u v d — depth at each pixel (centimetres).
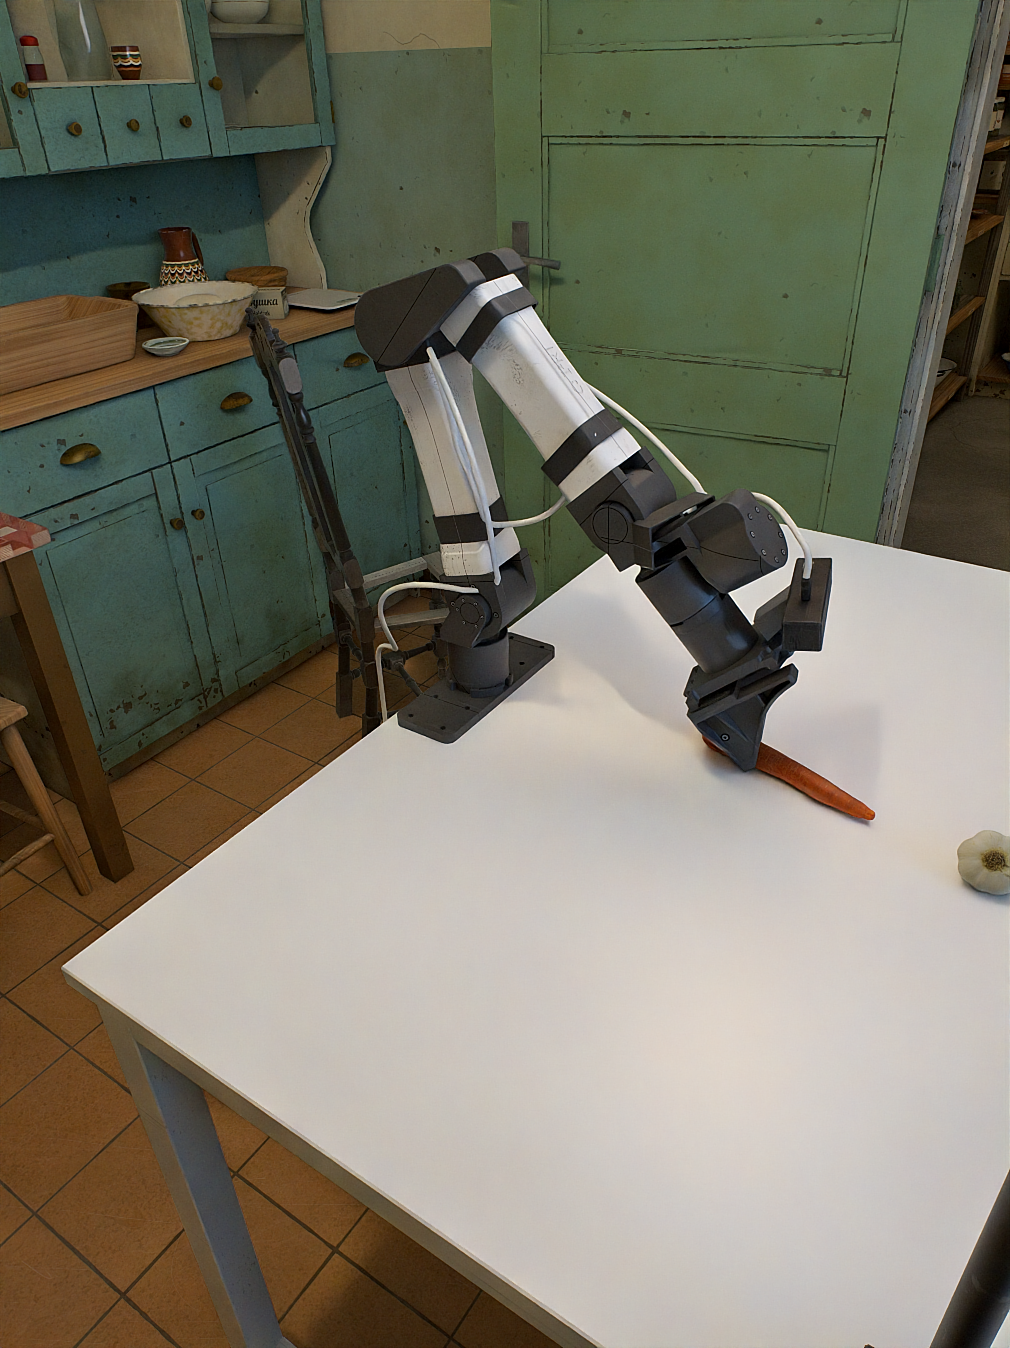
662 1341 48.7
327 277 266.1
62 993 171.0
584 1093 60.6
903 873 76.3
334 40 231.2
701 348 202.3
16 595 158.7
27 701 204.7
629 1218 53.9
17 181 204.6
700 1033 64.1
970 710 95.1
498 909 74.0
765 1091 60.4
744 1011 65.5
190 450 207.3
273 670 256.5
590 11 180.7
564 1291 50.8
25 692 203.1
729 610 80.7
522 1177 56.1
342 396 241.3
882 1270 51.3
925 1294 50.3
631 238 197.7
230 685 237.2
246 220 255.6
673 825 81.7
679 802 84.3
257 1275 96.0
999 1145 57.1
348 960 70.1
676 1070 61.8
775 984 67.4
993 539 322.4
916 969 68.2
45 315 205.1
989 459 386.4
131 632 208.2
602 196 196.2
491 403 254.7
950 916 72.3
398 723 95.0
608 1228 53.5
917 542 321.8
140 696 215.2
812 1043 63.3
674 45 176.7
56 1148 146.1
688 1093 60.4
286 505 236.2
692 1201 54.7
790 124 174.4
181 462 206.2
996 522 334.1
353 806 84.8
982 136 181.3
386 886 76.4
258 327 181.7
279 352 173.9
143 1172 142.6
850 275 182.7
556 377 77.2
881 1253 52.0
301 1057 63.3
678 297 199.2
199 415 206.7
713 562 76.2
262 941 71.8
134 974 69.5
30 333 178.9
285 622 247.6
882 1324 49.1
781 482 208.7
